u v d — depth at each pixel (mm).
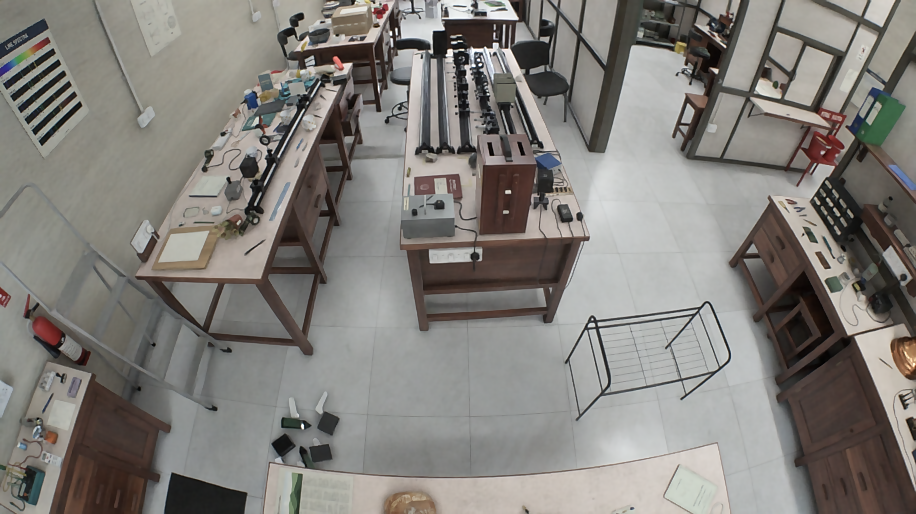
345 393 2240
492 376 2312
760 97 3041
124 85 2013
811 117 2949
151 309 1842
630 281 2738
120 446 1502
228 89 3516
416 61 3205
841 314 1564
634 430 2028
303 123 2586
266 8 4054
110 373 1922
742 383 2134
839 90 2780
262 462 1920
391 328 2537
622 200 3301
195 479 1789
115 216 2077
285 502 1149
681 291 2660
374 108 4353
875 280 1670
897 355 1234
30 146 1291
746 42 2645
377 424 2118
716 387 2143
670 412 2075
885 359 1266
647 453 1925
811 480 1512
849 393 1381
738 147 3590
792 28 2416
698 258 2860
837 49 2421
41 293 1408
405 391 2256
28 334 1285
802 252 1909
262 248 1836
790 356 2074
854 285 1670
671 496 1115
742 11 2404
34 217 1364
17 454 1020
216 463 1880
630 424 2056
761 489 1640
